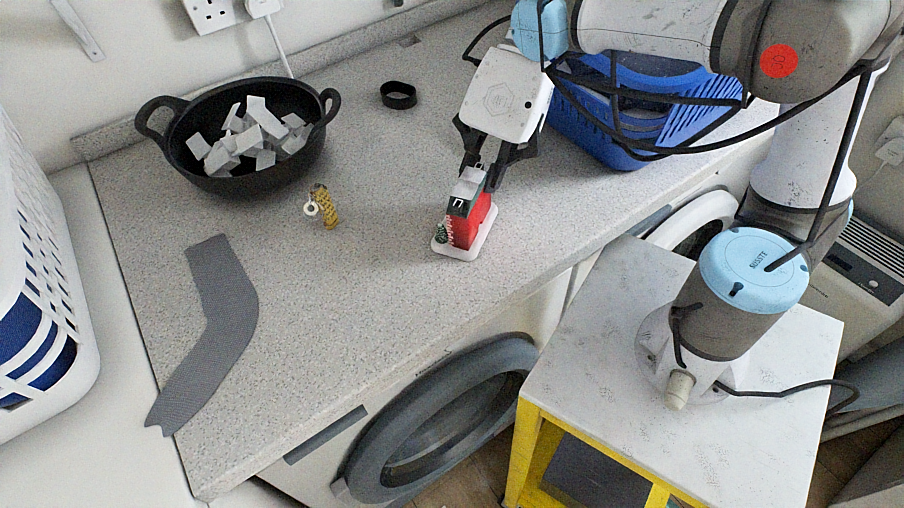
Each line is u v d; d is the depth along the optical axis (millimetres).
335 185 751
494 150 780
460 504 1283
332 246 677
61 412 551
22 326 544
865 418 1140
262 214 722
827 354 604
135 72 782
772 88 346
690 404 576
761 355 608
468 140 632
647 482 1000
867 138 1148
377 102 874
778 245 458
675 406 529
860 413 1225
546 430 1173
